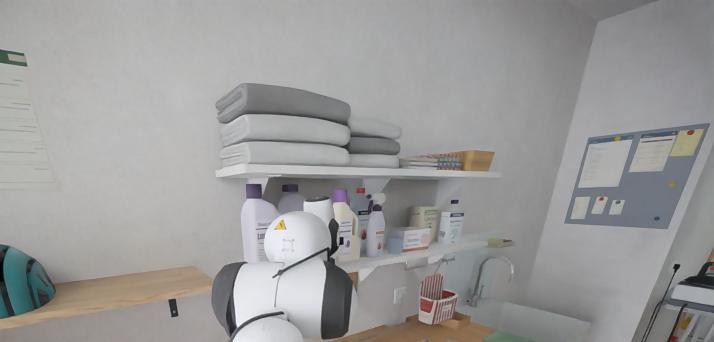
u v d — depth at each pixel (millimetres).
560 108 2000
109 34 776
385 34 1181
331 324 416
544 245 2408
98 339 970
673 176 1802
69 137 794
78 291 791
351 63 1143
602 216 2092
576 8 1771
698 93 1675
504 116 1717
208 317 1143
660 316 2449
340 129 932
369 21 1131
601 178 2057
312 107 867
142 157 889
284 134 843
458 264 1899
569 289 2332
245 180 1065
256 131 801
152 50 830
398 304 1717
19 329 857
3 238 785
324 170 935
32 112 745
